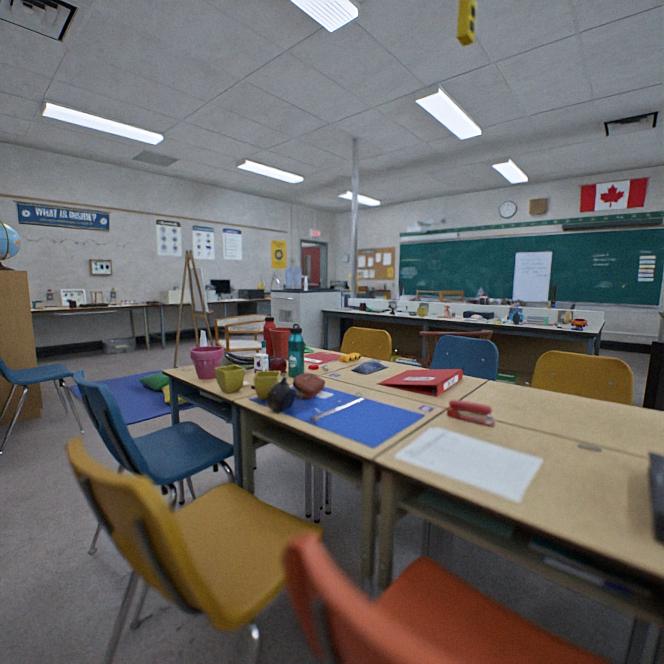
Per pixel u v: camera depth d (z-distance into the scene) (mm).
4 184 4371
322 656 582
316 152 4872
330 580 368
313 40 2540
